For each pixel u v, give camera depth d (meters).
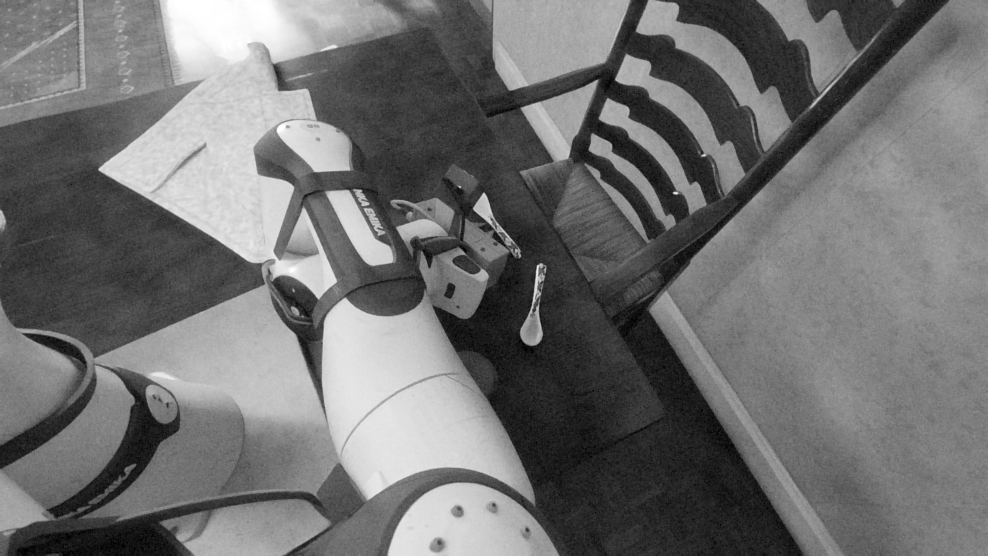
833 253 0.747
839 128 0.668
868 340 0.742
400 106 0.721
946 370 0.643
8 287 0.541
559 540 0.160
